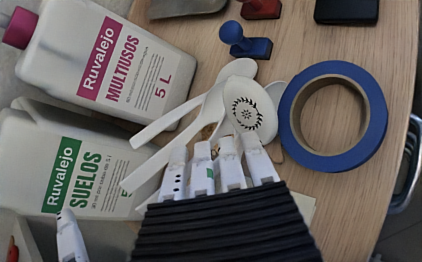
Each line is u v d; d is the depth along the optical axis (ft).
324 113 0.852
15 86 1.413
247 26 1.237
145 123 1.212
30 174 0.880
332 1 0.894
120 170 1.129
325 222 0.720
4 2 1.316
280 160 0.914
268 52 1.071
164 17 1.657
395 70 0.709
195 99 1.089
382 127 0.633
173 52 1.249
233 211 0.364
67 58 0.938
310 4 1.020
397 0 0.752
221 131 0.978
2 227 1.330
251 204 0.368
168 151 0.992
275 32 1.110
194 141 1.243
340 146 0.774
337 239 0.672
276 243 0.277
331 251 0.669
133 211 1.198
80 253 0.408
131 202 1.183
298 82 0.880
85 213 1.034
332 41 0.906
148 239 0.343
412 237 2.152
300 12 1.046
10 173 0.836
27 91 1.462
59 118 1.080
